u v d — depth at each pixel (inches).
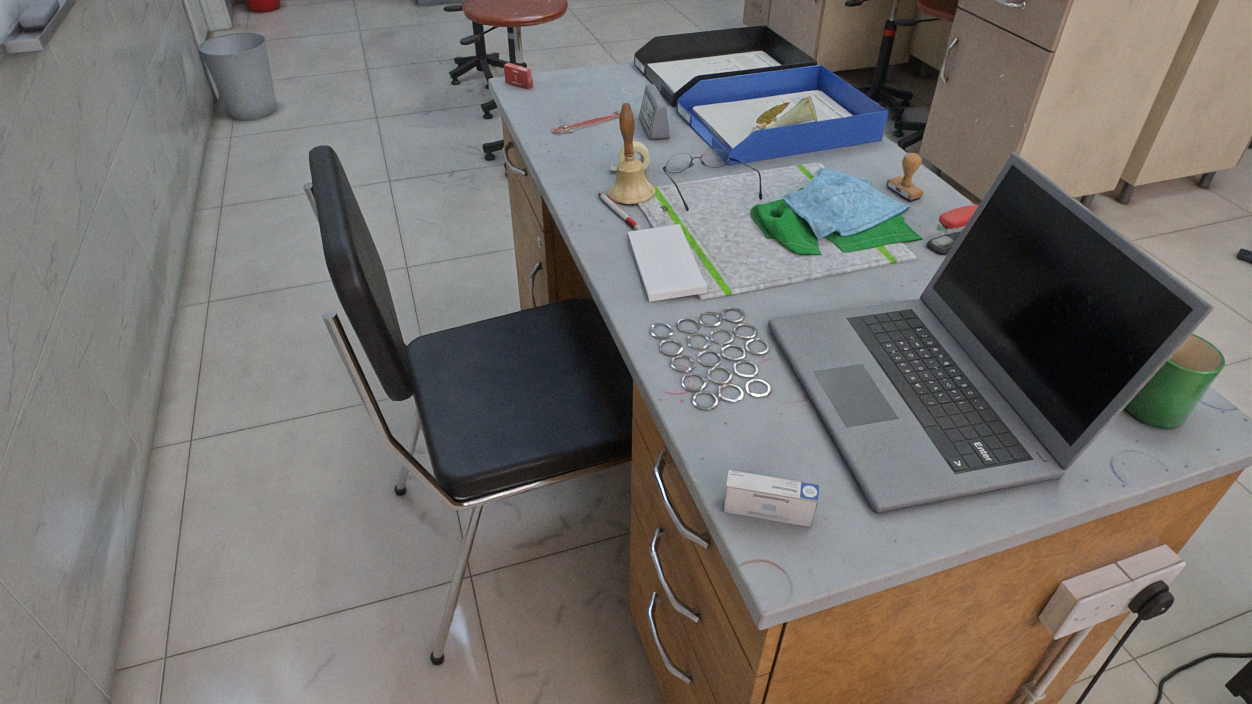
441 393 54.86
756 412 37.22
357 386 41.69
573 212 51.23
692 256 46.38
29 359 54.69
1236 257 101.99
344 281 37.55
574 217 50.75
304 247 101.69
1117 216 109.72
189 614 61.21
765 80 64.42
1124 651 59.41
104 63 83.01
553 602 62.49
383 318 40.01
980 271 39.35
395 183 114.96
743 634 34.05
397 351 41.47
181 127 110.47
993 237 38.79
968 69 101.75
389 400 80.01
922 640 37.07
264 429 76.71
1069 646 43.08
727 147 58.25
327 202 41.20
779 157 57.54
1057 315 34.85
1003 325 37.62
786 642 32.11
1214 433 36.34
